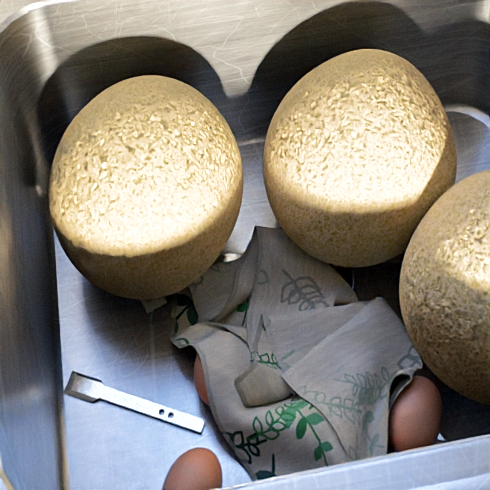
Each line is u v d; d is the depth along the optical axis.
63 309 0.828
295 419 0.732
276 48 0.843
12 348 0.664
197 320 0.820
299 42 0.842
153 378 0.796
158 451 0.765
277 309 0.819
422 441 0.730
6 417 0.617
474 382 0.706
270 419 0.737
